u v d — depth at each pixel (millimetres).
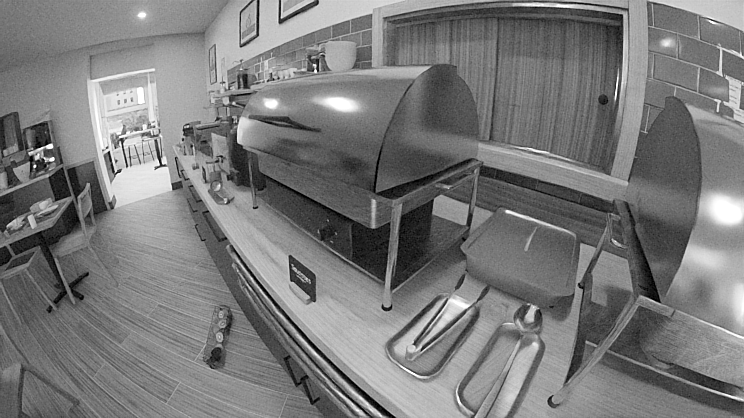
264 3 1577
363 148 358
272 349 1015
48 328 802
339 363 368
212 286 1648
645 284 163
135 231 2248
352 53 996
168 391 842
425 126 395
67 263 1496
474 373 318
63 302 1074
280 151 528
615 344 267
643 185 272
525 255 509
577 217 641
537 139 759
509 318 419
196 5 1988
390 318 440
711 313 80
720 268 79
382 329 416
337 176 403
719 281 78
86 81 1963
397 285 458
